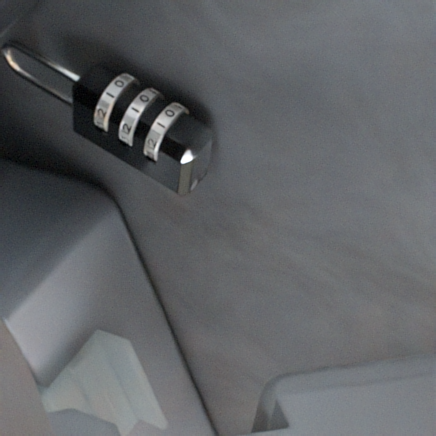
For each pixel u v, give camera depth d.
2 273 0.346
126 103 0.310
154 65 0.310
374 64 0.265
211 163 0.326
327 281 0.335
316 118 0.289
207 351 0.404
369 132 0.282
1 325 0.073
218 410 0.430
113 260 0.369
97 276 0.365
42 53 0.321
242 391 0.410
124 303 0.379
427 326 0.323
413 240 0.301
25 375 0.073
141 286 0.384
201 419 0.430
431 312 0.318
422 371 0.102
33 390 0.074
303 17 0.267
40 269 0.348
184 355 0.415
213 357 0.404
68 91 0.341
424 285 0.311
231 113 0.306
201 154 0.310
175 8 0.290
